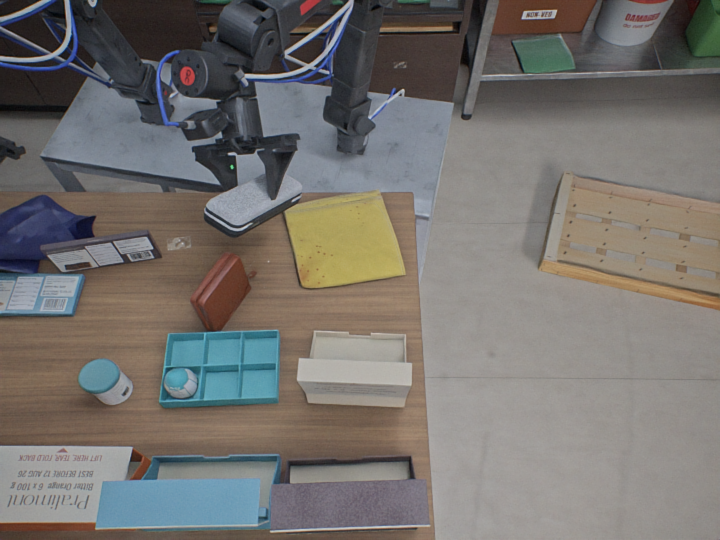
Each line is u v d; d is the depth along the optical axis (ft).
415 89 7.485
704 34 7.201
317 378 2.629
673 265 6.916
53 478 2.696
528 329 6.547
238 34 2.798
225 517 2.315
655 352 6.408
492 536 5.557
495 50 7.594
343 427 3.073
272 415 3.108
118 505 2.335
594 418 6.072
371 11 3.371
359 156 4.249
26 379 3.223
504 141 7.848
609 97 8.184
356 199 3.739
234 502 2.331
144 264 3.559
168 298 3.447
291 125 4.396
